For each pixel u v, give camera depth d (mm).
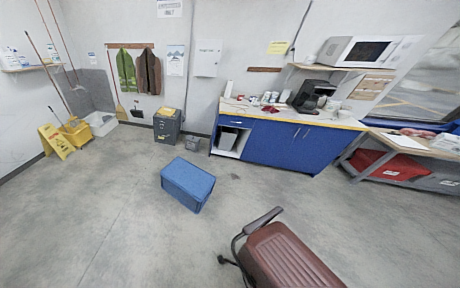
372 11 1354
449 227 1453
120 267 1220
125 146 2612
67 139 2458
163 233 1432
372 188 1837
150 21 1966
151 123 3034
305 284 805
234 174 2047
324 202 1686
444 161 1708
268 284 578
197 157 2351
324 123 1514
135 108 2822
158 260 1256
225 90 2078
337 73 1679
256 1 1550
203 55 1878
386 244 1338
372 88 1648
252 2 1563
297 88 1883
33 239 1398
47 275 1183
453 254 1272
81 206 1673
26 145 2125
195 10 1751
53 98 2374
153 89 2431
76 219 1552
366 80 1626
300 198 1731
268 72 1881
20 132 2027
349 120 1552
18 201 1733
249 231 851
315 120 1559
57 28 2245
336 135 1564
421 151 1410
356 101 1772
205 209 1630
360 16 1392
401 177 1735
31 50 1982
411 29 1344
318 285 801
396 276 1159
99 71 2677
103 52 2445
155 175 2046
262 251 934
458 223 1483
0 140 1840
